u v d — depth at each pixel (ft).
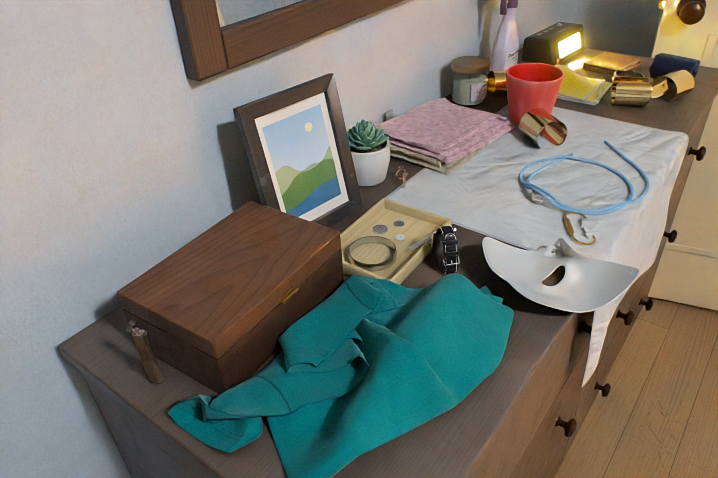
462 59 3.955
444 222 2.760
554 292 2.377
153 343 2.109
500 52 4.145
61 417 2.422
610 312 3.084
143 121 2.272
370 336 2.054
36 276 2.125
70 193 2.125
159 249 2.549
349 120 3.373
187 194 2.574
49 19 1.869
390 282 2.378
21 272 2.074
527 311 2.300
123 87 2.156
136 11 2.099
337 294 2.304
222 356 1.897
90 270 2.301
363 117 3.478
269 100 2.451
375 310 2.230
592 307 2.237
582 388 3.785
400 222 2.822
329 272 2.335
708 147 5.149
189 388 2.045
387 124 3.493
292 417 1.883
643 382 5.336
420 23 3.642
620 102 3.841
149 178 2.383
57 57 1.929
